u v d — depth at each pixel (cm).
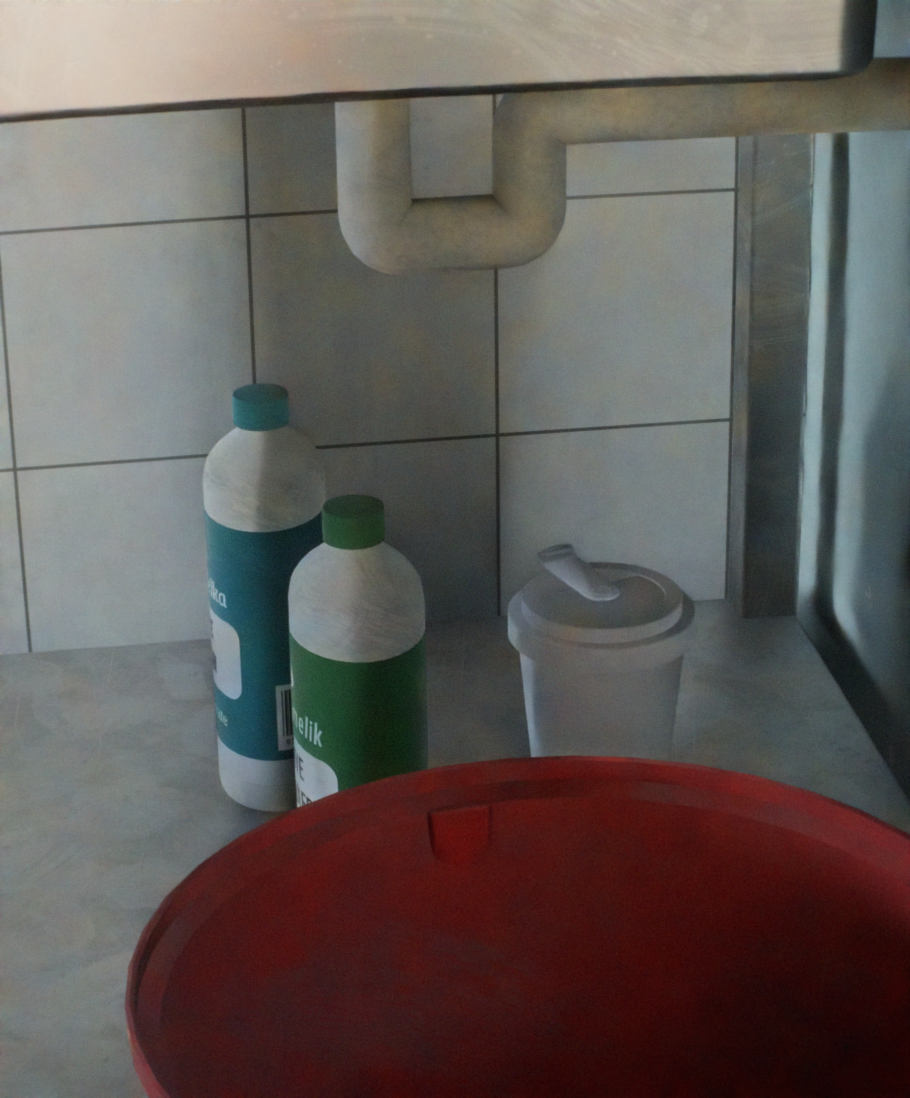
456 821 98.0
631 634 133.8
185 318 163.7
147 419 165.9
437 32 102.5
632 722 136.0
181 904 90.8
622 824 98.8
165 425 166.2
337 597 125.7
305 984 96.4
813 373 170.0
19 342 162.6
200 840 144.3
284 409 141.0
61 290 161.7
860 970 95.0
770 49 104.8
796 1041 97.9
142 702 159.2
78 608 170.2
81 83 101.2
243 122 159.3
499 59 103.3
